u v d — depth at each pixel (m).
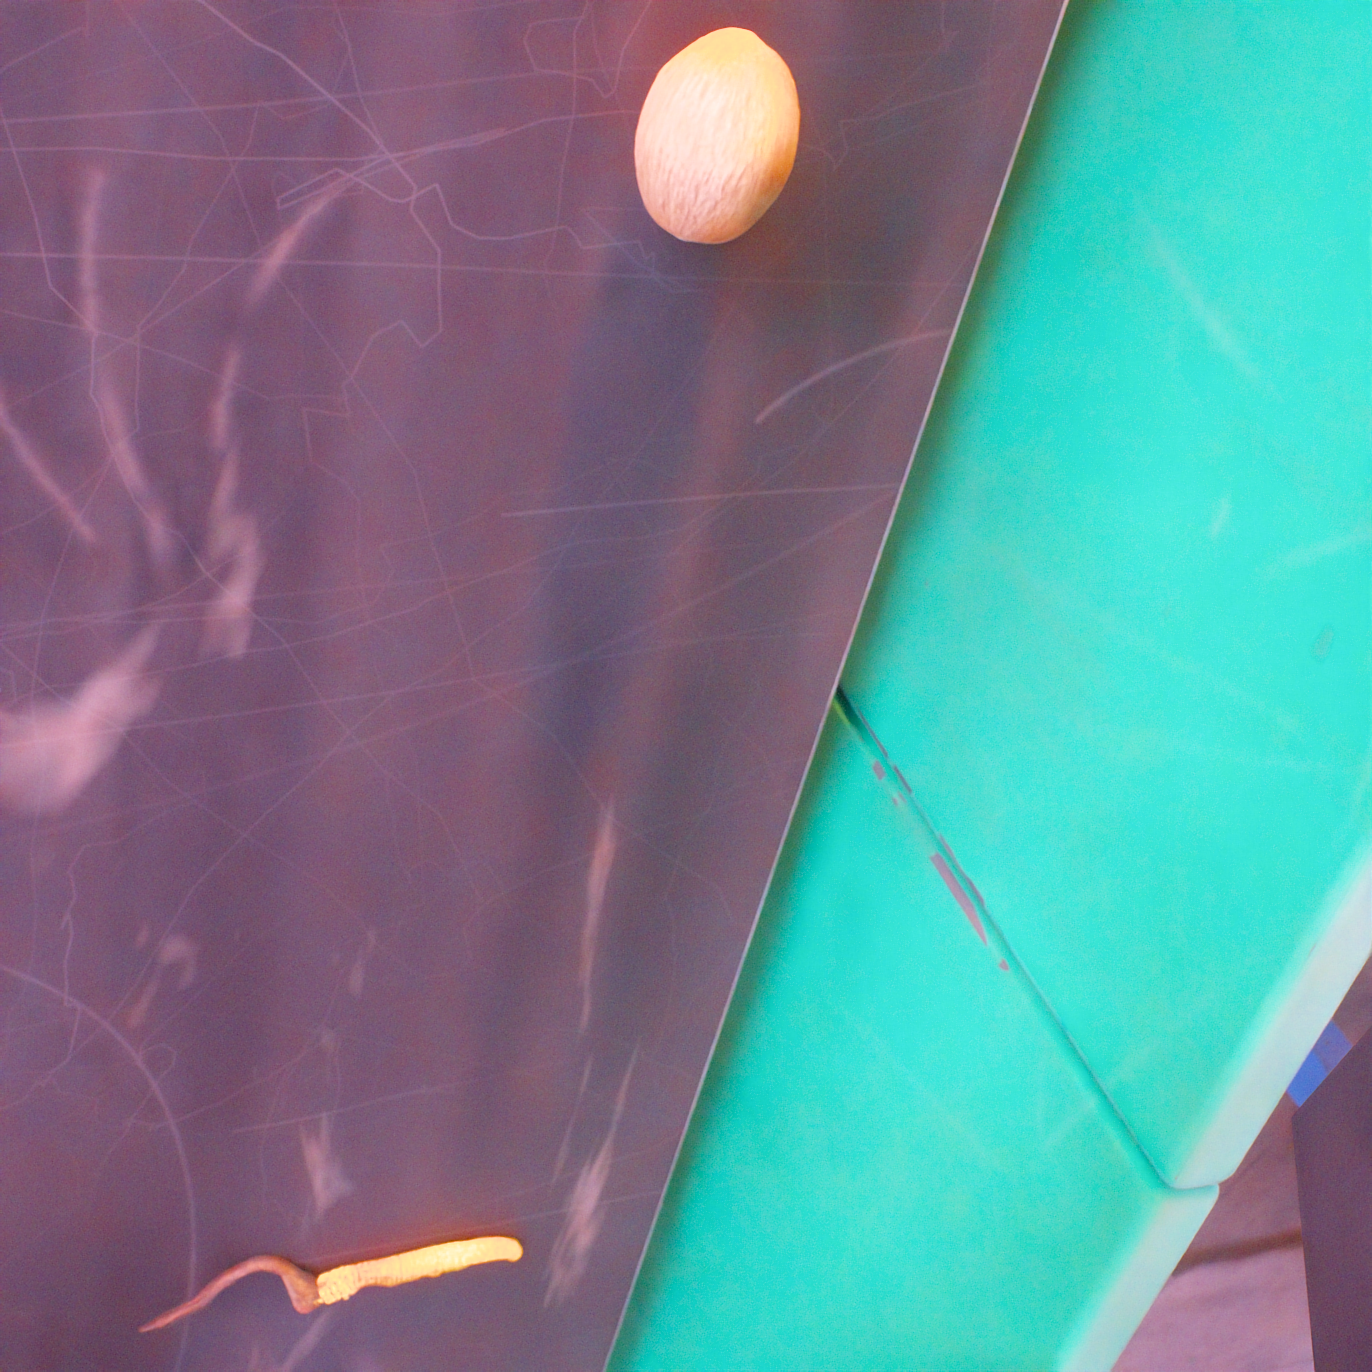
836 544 0.263
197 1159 0.300
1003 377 0.257
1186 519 0.217
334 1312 0.342
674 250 0.223
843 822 0.306
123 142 0.191
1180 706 0.218
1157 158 0.222
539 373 0.227
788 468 0.251
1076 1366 0.243
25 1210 0.293
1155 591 0.223
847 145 0.222
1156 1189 0.224
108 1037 0.275
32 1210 0.293
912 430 0.255
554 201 0.213
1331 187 0.193
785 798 0.295
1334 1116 0.103
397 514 0.233
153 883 0.258
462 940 0.289
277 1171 0.309
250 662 0.240
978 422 0.263
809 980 0.319
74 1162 0.290
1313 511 0.196
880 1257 0.293
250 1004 0.281
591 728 0.269
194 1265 0.318
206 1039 0.282
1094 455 0.235
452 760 0.264
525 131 0.206
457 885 0.280
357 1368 0.357
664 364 0.233
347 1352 0.352
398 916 0.280
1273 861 0.202
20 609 0.222
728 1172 0.355
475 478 0.234
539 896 0.289
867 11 0.212
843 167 0.224
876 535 0.265
